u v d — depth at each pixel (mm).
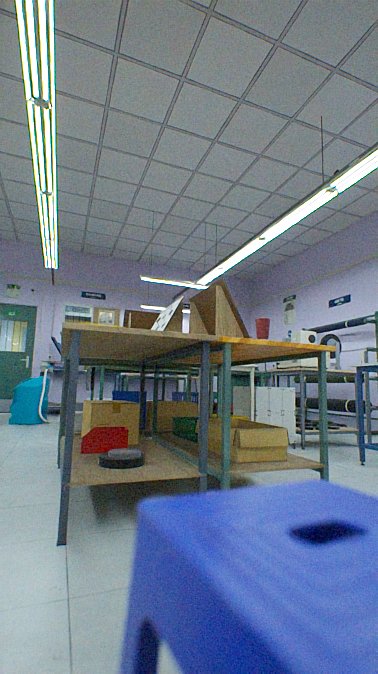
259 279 8252
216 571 222
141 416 2562
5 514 1483
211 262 7569
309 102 3305
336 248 5947
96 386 6970
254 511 335
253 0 2452
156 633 351
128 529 1362
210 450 1940
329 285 6039
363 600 198
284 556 248
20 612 851
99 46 2814
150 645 348
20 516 1465
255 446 1651
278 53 2833
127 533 1325
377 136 3719
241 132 3715
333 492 408
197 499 369
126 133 3775
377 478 2282
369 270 5262
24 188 4893
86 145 3981
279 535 283
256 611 183
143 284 7586
